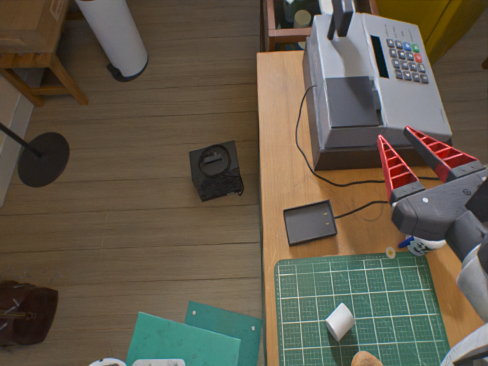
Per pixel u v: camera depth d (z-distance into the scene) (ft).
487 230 0.855
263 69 3.080
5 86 6.125
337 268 2.304
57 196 5.948
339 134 2.172
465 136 6.159
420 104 2.282
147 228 5.642
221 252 5.430
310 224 2.392
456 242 0.928
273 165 2.665
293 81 3.010
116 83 6.981
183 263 5.377
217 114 6.560
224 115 6.544
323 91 2.285
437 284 2.248
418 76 2.375
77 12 7.189
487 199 0.830
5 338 4.328
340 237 2.405
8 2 5.451
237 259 5.374
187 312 5.029
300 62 3.100
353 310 2.188
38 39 5.355
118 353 4.867
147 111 6.653
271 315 2.205
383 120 2.127
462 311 2.175
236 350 2.438
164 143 6.328
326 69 2.316
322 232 2.365
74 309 5.143
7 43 5.339
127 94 6.849
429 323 2.141
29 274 5.393
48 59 5.538
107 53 6.465
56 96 6.888
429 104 2.306
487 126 6.229
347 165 2.538
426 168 2.607
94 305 5.156
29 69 6.716
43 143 6.330
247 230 5.568
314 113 2.515
